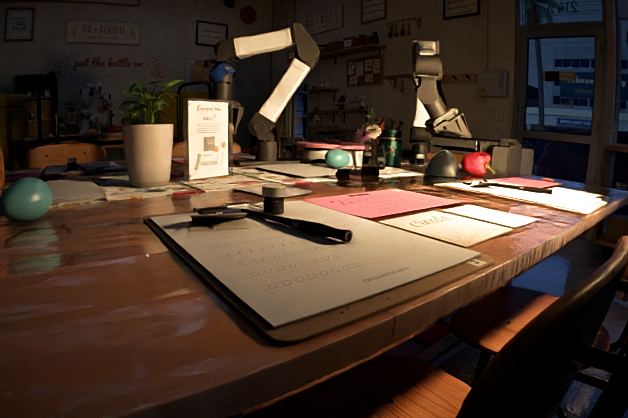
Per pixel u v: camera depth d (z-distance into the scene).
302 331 0.208
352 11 5.160
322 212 0.498
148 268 0.300
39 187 0.422
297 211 0.501
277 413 0.562
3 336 0.178
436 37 4.132
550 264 2.478
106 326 0.205
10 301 0.220
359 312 0.232
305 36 1.008
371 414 0.561
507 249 0.373
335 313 0.230
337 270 0.296
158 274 0.289
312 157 1.223
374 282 0.273
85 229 0.407
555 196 0.720
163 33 5.716
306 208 0.521
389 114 4.929
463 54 3.892
